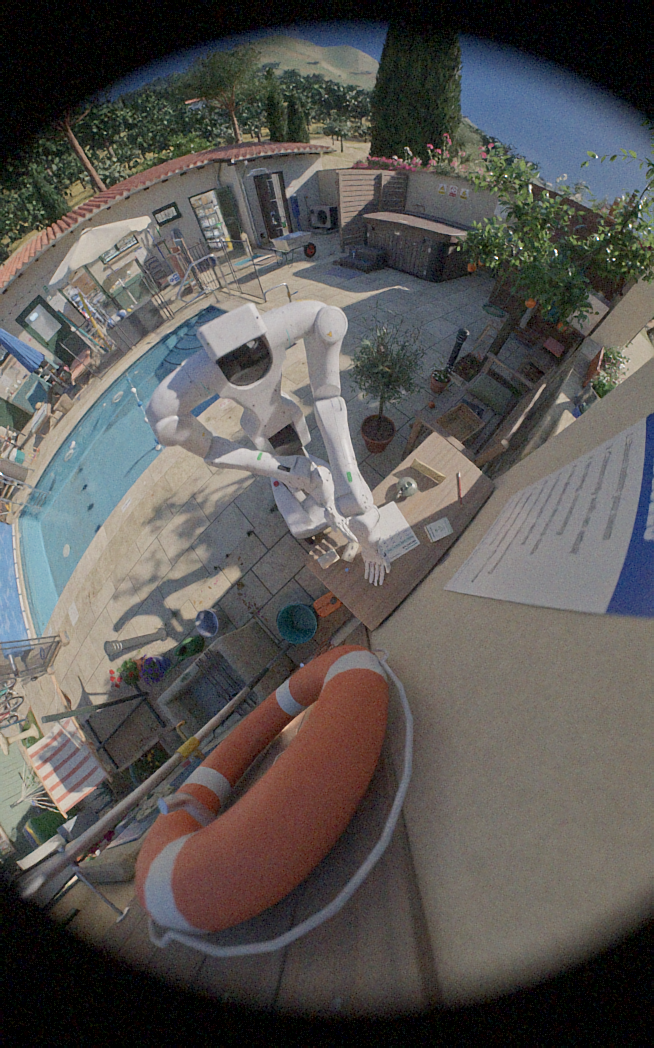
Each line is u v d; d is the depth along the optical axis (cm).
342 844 10.2
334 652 43.0
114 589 169.1
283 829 8.7
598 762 5.6
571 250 61.9
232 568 174.6
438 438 98.4
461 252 240.2
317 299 270.0
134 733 129.6
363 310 257.0
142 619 162.6
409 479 89.5
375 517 67.3
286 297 276.4
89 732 120.6
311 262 323.0
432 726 21.7
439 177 173.9
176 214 216.8
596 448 32.4
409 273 294.1
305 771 13.9
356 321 249.1
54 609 159.6
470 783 11.4
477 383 159.4
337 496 64.6
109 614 162.3
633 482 18.5
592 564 19.2
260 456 68.4
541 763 8.8
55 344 235.8
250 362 42.3
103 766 56.2
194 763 63.2
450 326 248.0
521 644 21.7
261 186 222.6
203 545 179.6
